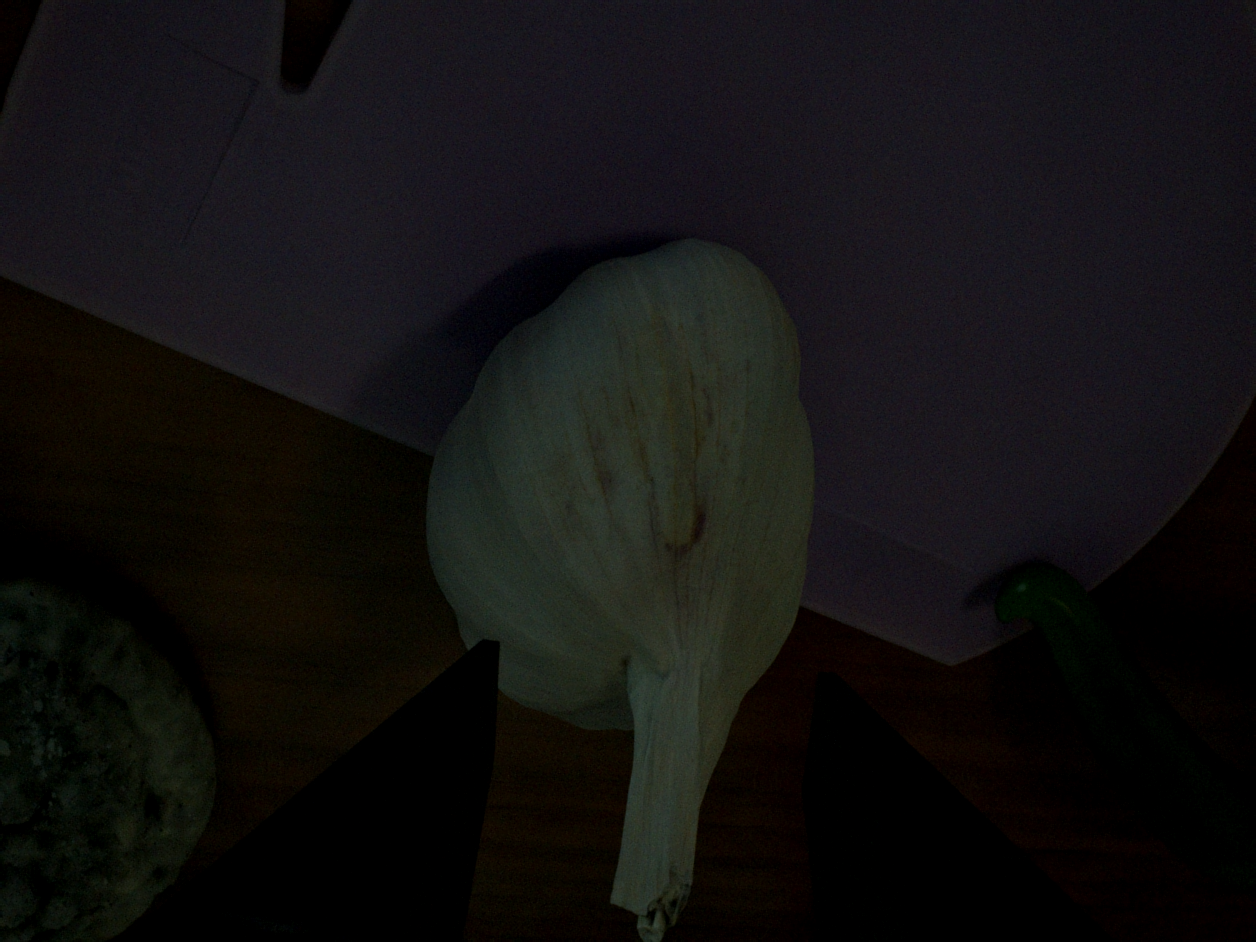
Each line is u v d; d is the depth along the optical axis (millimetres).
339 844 126
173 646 299
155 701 294
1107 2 244
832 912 149
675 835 227
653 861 226
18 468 270
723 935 376
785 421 237
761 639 246
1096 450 298
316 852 125
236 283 252
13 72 228
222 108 234
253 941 115
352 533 288
